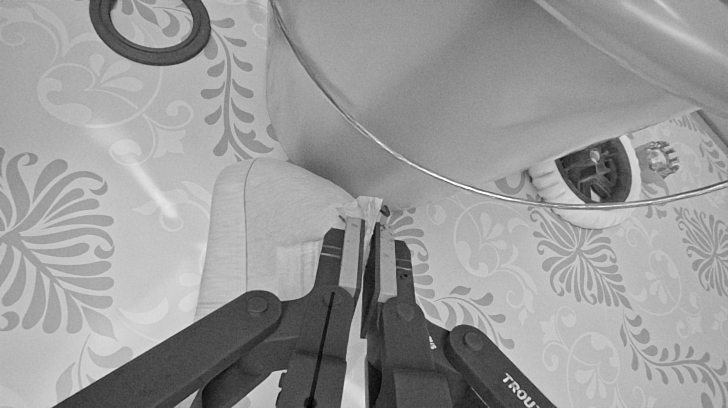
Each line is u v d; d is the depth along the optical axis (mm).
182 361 77
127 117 285
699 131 570
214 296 253
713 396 427
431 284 338
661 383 405
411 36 126
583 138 155
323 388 74
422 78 139
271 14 208
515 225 392
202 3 326
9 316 230
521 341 356
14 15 276
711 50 76
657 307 434
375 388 102
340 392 74
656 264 453
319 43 165
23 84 266
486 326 347
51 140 263
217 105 312
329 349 87
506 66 118
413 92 148
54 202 254
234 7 343
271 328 90
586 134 150
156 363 76
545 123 141
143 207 272
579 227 424
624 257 437
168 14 319
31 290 237
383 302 109
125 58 296
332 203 167
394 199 277
